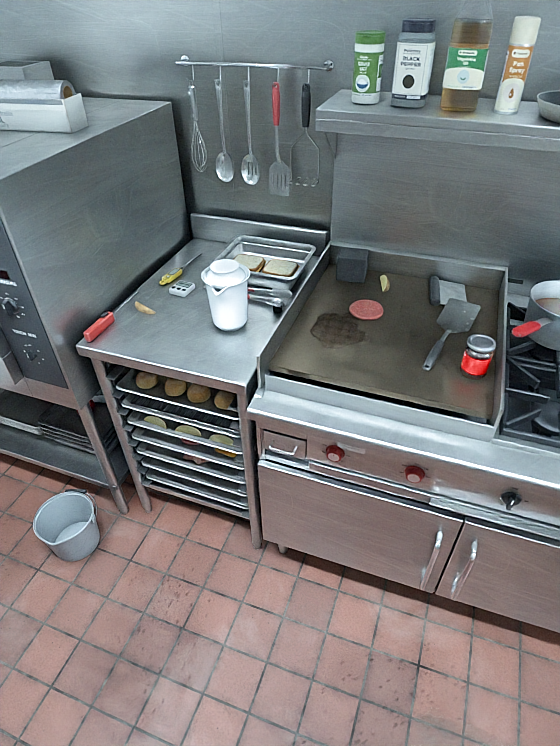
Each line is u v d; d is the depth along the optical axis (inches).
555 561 50.78
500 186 57.43
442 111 49.42
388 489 53.47
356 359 54.02
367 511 56.66
